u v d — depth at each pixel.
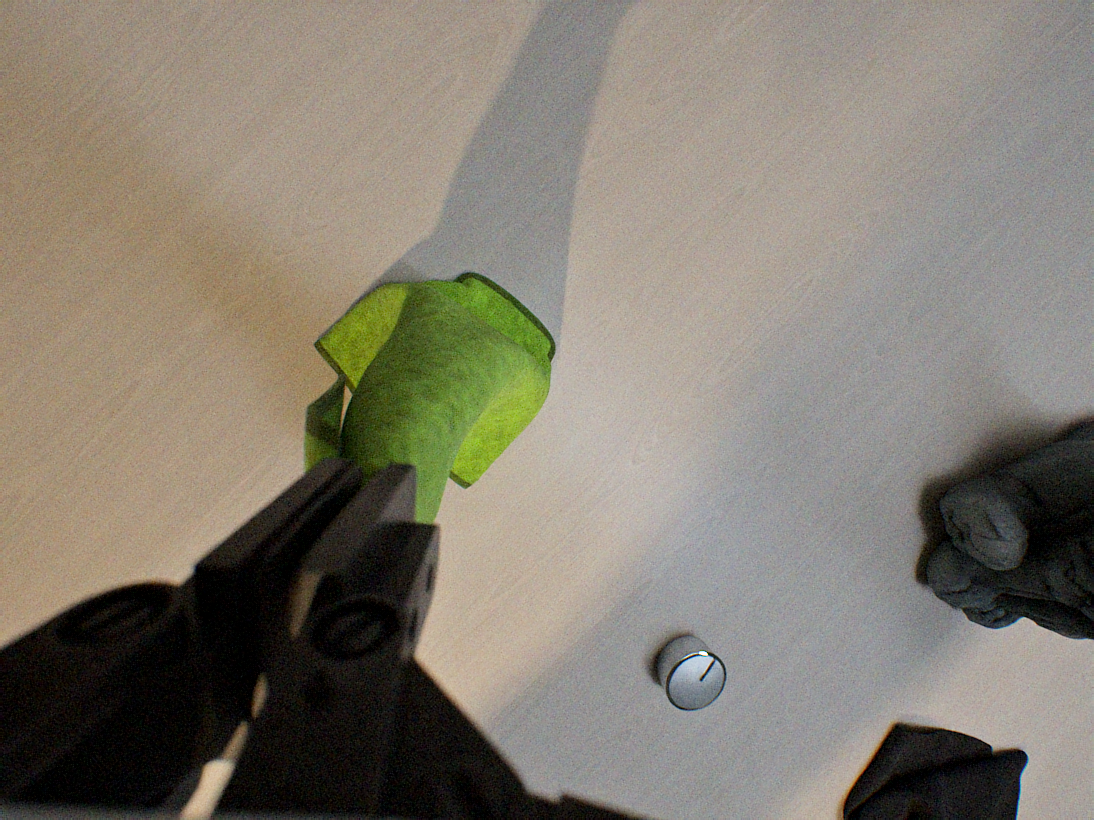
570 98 0.269
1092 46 0.332
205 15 0.230
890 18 0.299
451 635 0.307
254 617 0.057
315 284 0.259
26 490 0.247
